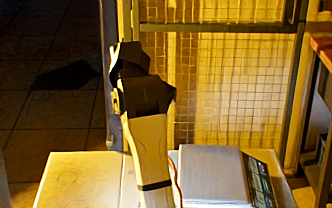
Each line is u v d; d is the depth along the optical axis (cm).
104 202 142.9
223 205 130.0
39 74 431.2
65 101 389.7
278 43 251.5
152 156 68.4
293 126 301.0
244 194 131.5
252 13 265.1
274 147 308.0
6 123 360.4
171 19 264.8
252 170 146.0
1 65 446.1
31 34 512.5
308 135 304.6
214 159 145.1
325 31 271.9
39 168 313.7
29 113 373.0
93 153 164.1
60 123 360.9
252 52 276.1
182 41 271.2
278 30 246.3
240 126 299.5
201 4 261.5
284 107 270.9
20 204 284.3
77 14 568.7
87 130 353.0
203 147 150.4
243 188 133.7
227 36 270.8
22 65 446.7
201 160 144.6
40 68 442.3
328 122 300.6
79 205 141.7
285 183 151.5
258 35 271.3
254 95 289.5
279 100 267.8
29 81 419.3
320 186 265.6
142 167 68.0
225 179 136.9
